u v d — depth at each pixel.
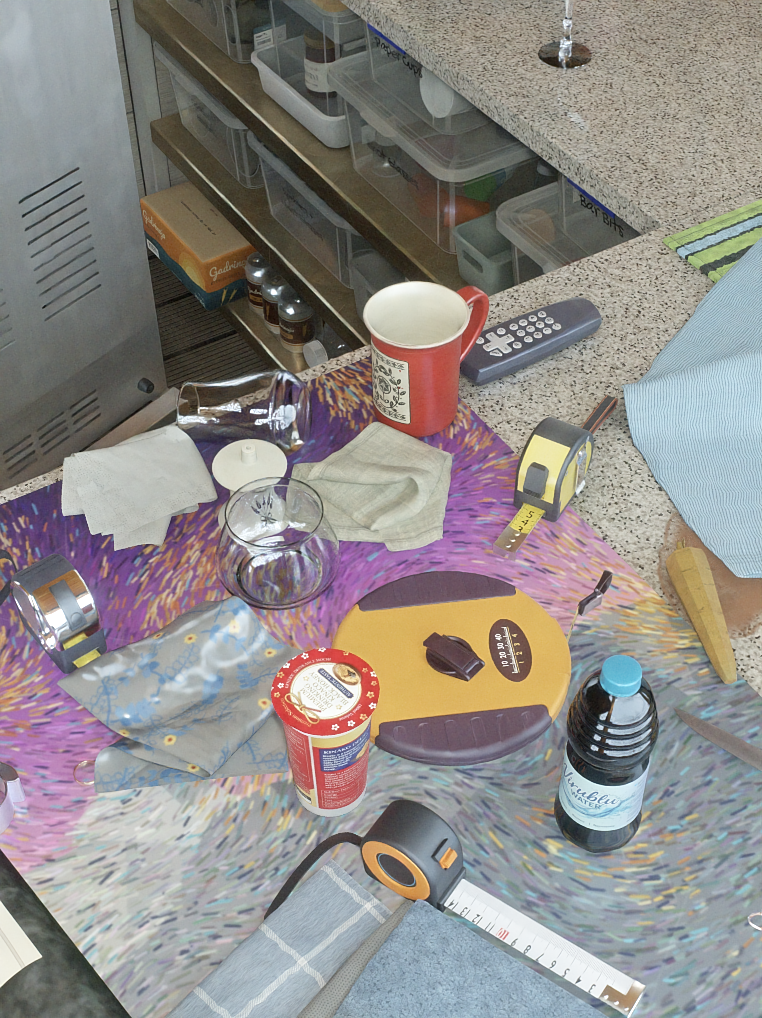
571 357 1.349
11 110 1.579
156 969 0.927
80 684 1.057
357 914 0.942
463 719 1.036
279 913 0.945
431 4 1.835
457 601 1.115
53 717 1.065
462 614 1.105
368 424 1.285
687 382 1.259
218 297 2.817
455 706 1.045
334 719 0.927
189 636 1.069
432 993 0.884
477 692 1.053
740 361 1.264
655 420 1.267
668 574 1.146
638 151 1.593
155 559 1.174
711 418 1.266
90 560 1.174
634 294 1.415
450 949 0.909
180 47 2.533
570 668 1.069
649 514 1.206
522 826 0.997
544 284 1.428
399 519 1.186
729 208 1.515
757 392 1.264
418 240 2.115
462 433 1.276
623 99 1.670
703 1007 0.906
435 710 1.042
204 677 1.063
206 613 1.086
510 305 1.405
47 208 1.686
